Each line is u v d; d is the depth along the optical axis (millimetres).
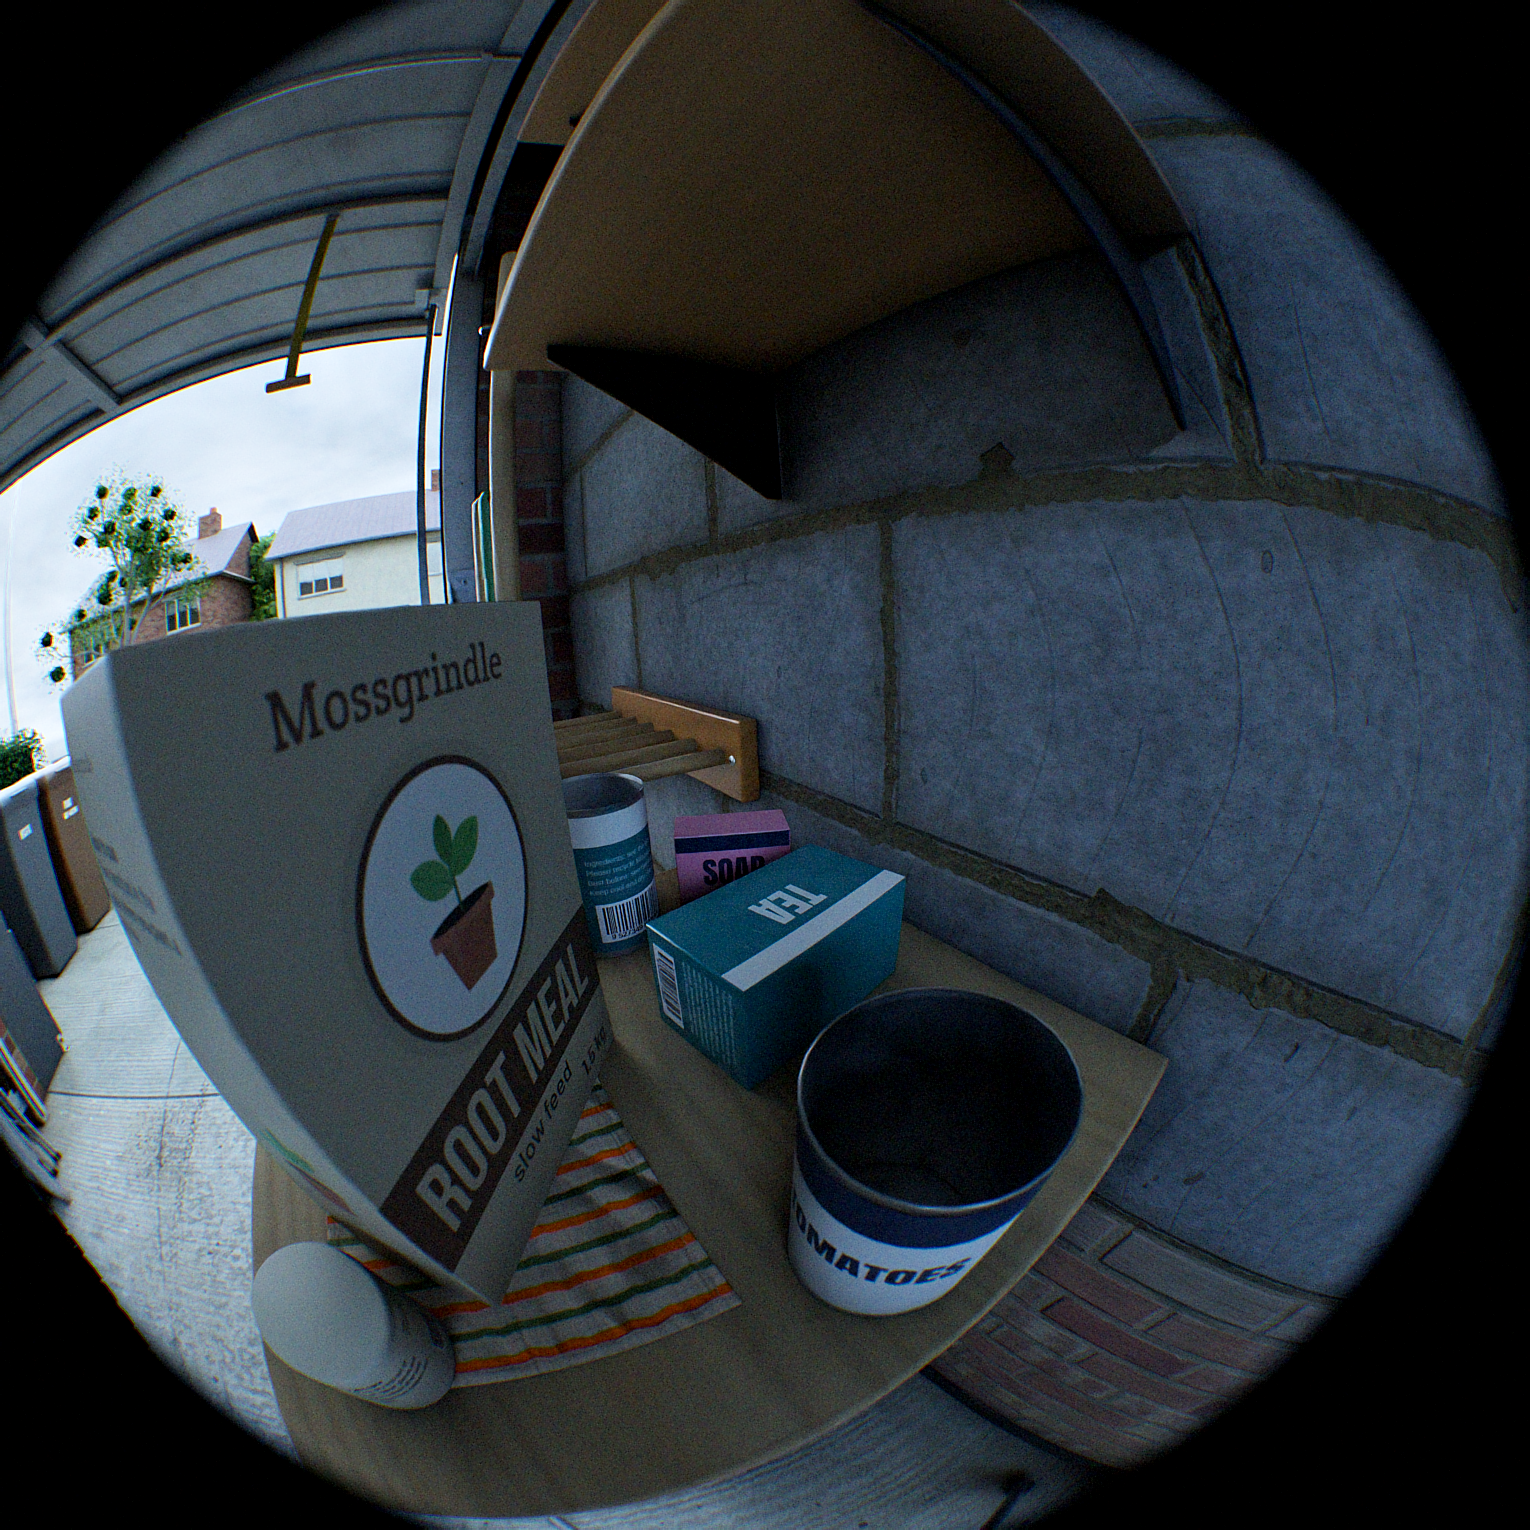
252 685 71
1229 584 140
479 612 155
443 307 869
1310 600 105
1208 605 152
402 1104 98
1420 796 61
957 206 124
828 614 375
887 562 315
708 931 247
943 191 115
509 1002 162
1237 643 143
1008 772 269
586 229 150
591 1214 152
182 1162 492
